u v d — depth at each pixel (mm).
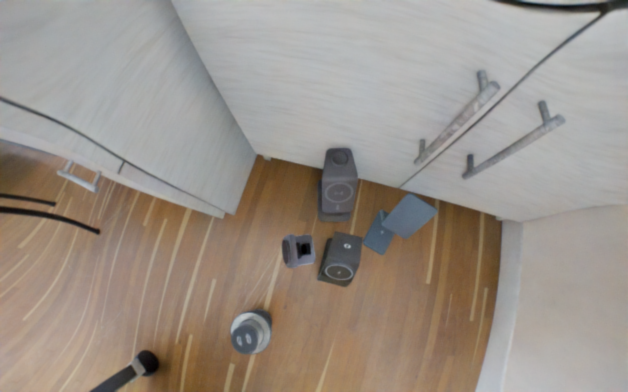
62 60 102
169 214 514
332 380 403
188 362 406
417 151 302
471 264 474
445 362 406
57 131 108
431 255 483
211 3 145
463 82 167
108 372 379
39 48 96
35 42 95
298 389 396
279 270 476
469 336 422
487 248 484
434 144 223
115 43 127
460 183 352
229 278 469
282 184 537
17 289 440
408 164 346
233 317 444
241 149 463
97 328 411
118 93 150
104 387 259
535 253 370
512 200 342
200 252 486
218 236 498
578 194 238
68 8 101
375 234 489
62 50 102
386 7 127
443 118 222
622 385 217
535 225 389
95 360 387
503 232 490
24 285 443
